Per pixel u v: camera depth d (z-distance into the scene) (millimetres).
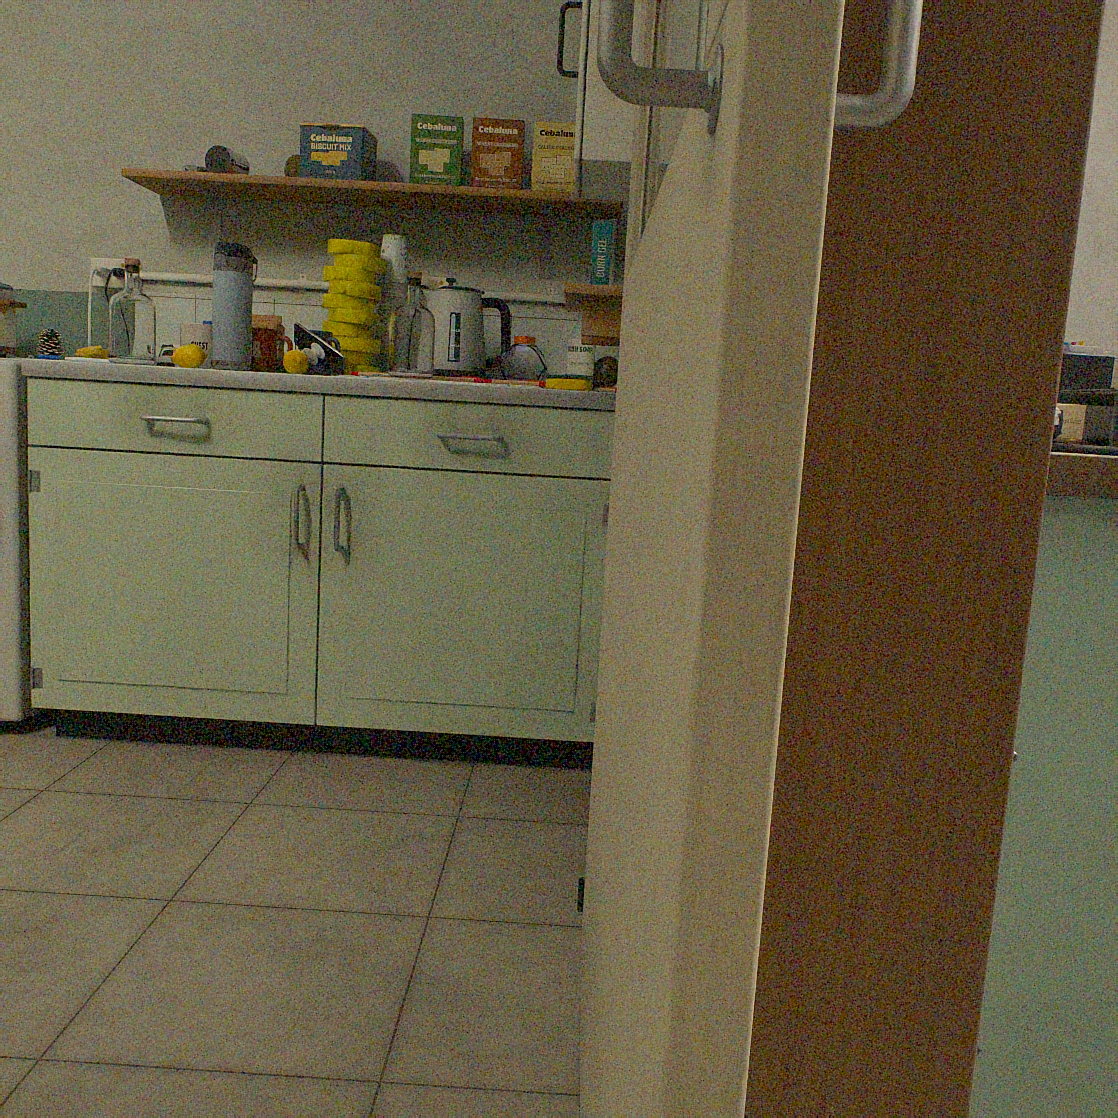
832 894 526
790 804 519
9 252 2679
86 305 2693
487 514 2181
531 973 1485
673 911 404
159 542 2204
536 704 2236
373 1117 1172
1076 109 471
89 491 2192
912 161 476
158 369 2148
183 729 2337
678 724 425
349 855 1828
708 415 387
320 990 1413
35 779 2087
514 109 2604
